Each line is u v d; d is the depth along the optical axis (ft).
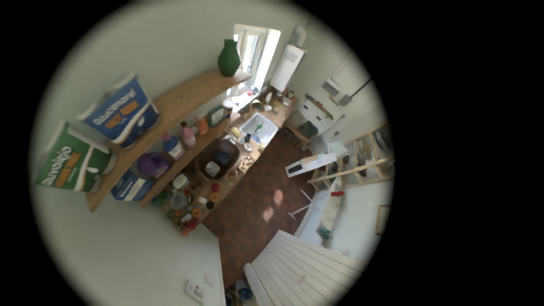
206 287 1.500
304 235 4.471
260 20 0.997
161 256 1.550
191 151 2.402
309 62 2.986
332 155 3.030
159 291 0.860
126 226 1.459
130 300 0.506
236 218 5.892
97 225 0.938
